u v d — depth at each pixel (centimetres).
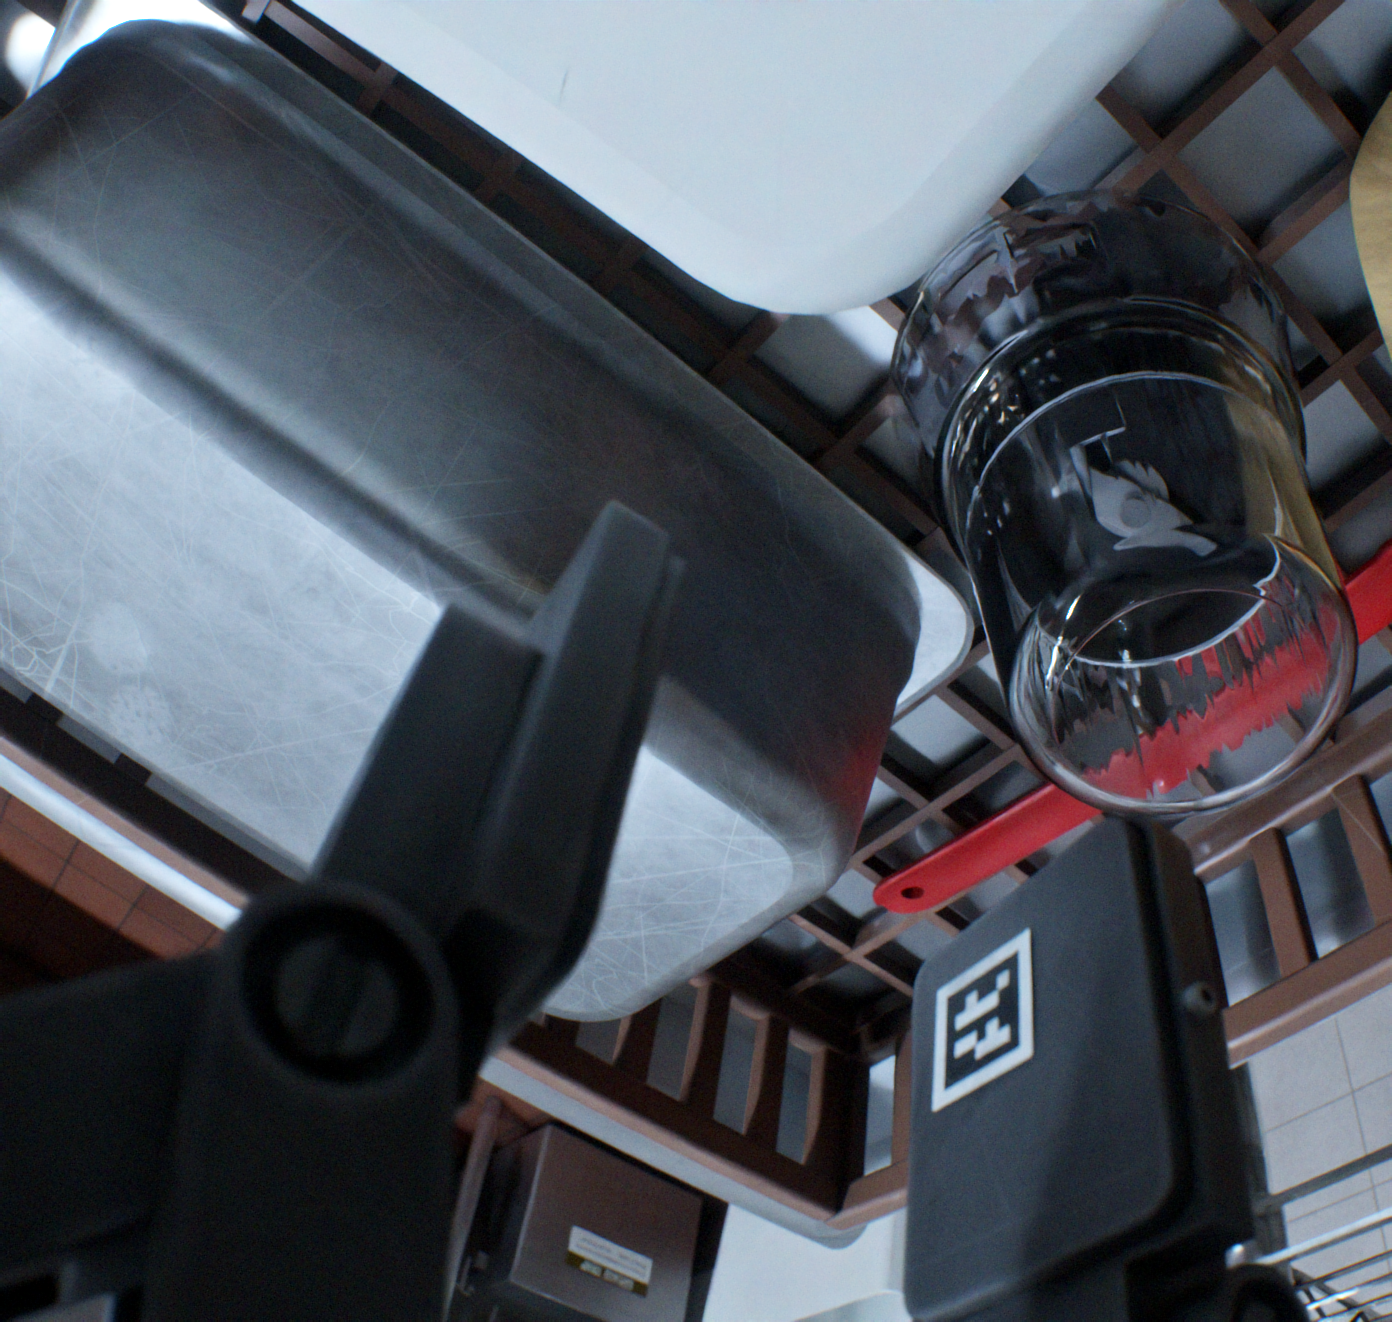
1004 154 14.1
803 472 33.0
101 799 33.5
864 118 14.0
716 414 32.3
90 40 27.1
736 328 32.1
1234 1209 7.0
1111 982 8.7
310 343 24.7
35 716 33.4
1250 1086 48.7
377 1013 5.3
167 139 24.8
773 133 14.3
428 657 7.6
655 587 8.0
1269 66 24.1
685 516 30.1
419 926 5.6
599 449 29.2
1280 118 25.9
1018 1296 8.0
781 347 32.2
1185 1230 7.0
